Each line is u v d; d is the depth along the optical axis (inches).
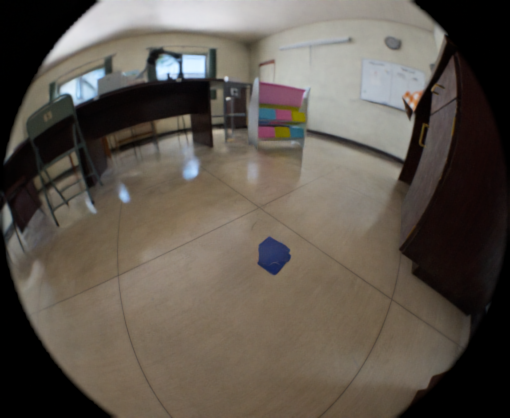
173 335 8.38
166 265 14.53
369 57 51.77
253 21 69.59
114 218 20.41
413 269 11.64
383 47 37.90
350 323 9.22
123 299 9.72
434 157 8.86
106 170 46.91
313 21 58.00
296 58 95.29
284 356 7.68
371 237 18.39
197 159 47.38
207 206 24.60
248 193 28.42
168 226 20.02
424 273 9.85
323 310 10.87
